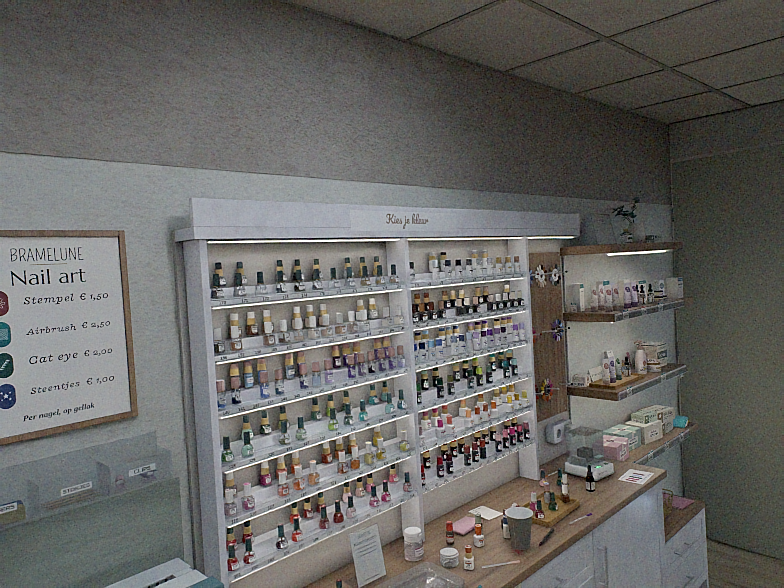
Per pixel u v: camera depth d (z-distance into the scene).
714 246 3.687
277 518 1.737
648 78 2.824
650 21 2.128
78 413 1.376
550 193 2.846
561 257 2.912
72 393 1.368
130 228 1.474
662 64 2.606
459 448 2.288
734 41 2.398
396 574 1.839
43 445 1.338
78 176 1.394
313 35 1.870
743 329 3.599
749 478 3.635
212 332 1.505
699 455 3.841
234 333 1.565
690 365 3.841
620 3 1.959
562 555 2.013
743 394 3.625
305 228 1.688
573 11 1.997
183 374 1.547
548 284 2.774
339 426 1.846
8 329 1.283
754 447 3.602
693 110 3.529
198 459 1.562
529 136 2.724
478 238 2.295
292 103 1.811
